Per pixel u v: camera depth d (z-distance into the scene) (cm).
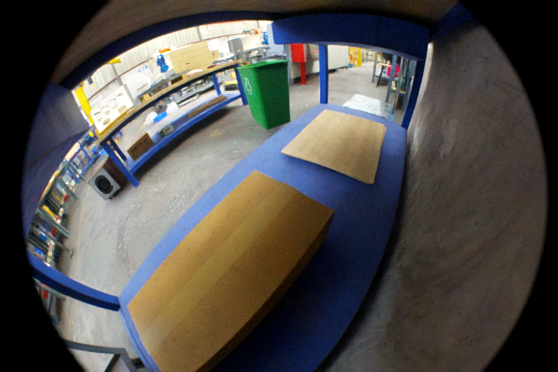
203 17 19.9
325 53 69.6
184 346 16.3
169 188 87.0
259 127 117.5
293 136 73.9
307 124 80.7
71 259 50.6
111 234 68.3
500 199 5.8
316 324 28.1
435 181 27.7
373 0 14.0
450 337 5.1
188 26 19.3
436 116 33.1
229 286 24.2
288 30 38.0
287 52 157.8
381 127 70.2
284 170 59.4
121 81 349.3
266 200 35.1
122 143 223.9
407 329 13.0
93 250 59.5
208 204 53.4
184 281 24.8
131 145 88.6
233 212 34.1
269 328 28.5
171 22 15.0
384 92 175.3
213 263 27.1
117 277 48.9
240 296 23.1
